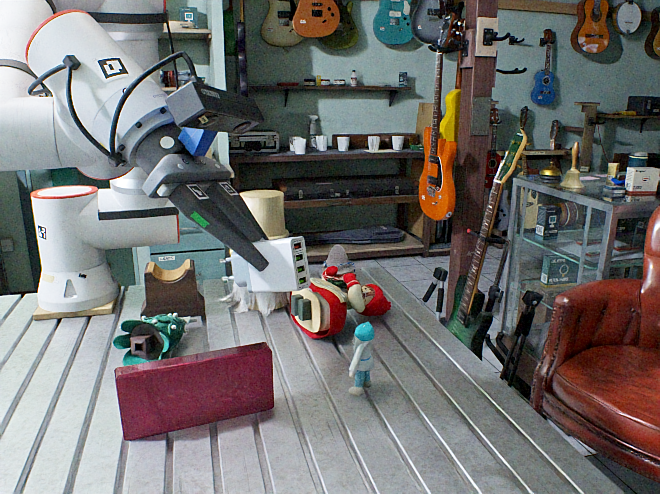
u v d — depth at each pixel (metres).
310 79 3.839
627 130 4.858
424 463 0.594
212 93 0.438
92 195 0.959
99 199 0.960
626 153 4.689
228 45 3.364
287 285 0.464
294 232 4.278
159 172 0.433
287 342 0.881
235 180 3.489
